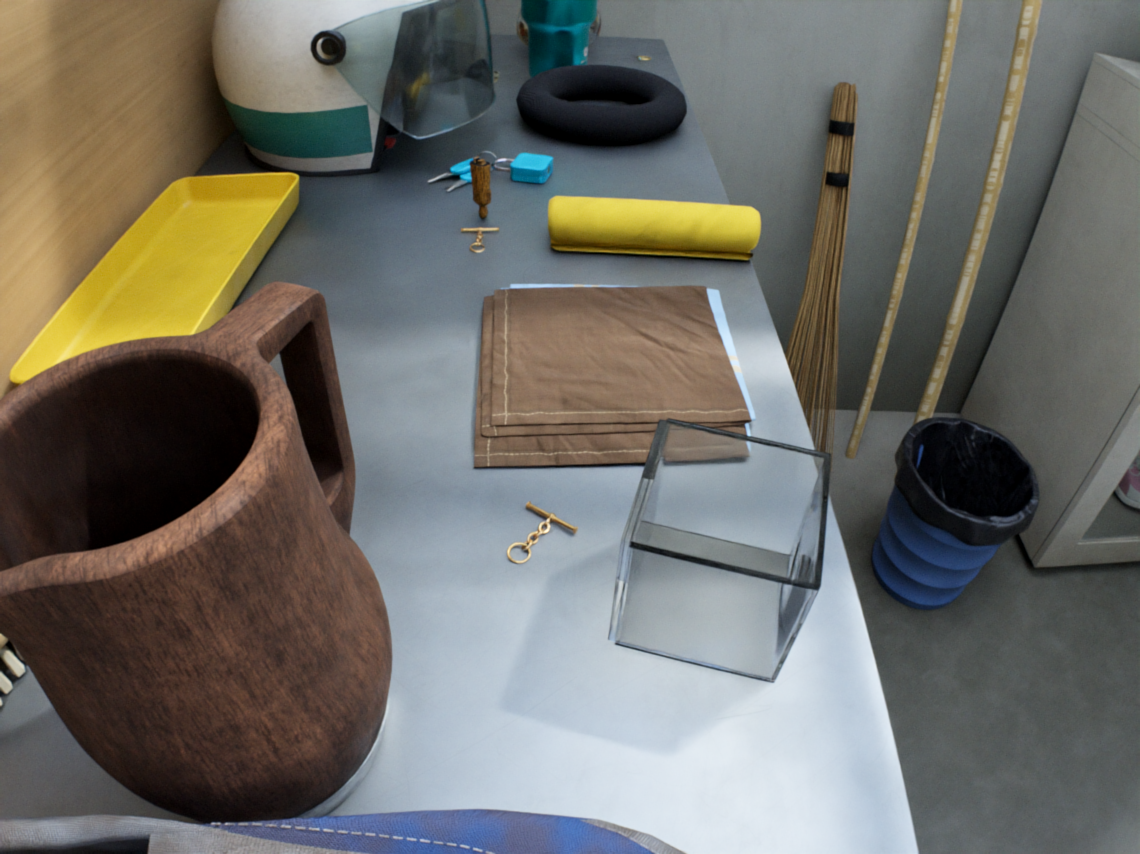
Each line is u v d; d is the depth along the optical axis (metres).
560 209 0.586
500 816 0.226
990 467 1.274
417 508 0.409
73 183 0.515
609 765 0.307
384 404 0.470
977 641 1.259
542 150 0.756
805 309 1.365
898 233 1.400
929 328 1.551
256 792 0.225
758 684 0.334
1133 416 1.061
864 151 1.288
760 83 1.215
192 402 0.247
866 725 0.317
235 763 0.213
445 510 0.409
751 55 1.181
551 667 0.341
